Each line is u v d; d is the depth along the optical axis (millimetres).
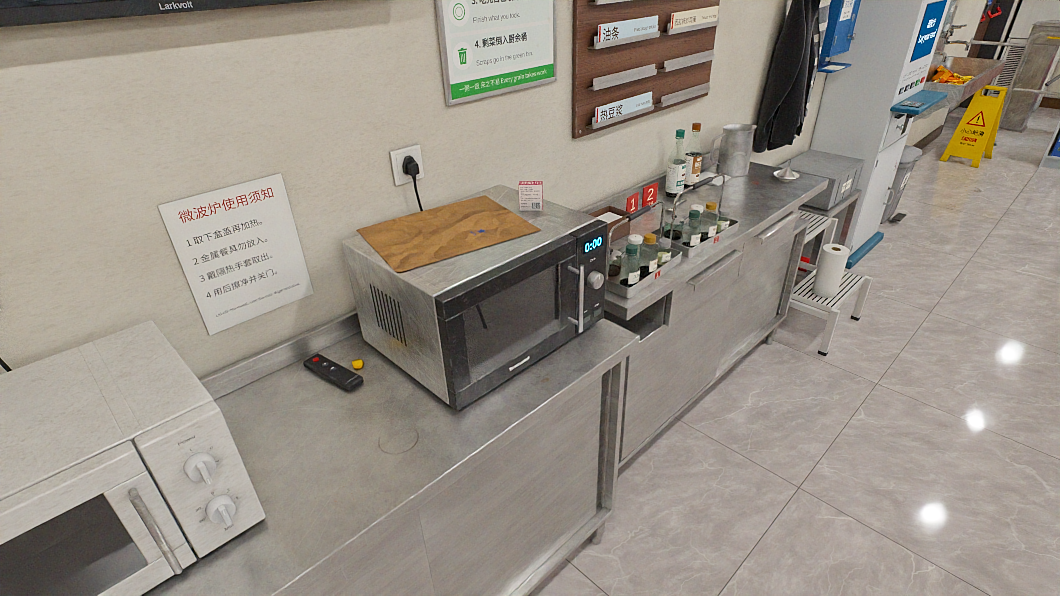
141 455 828
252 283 1257
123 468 786
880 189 3396
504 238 1277
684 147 2342
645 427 2015
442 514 1218
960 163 4951
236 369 1288
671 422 2368
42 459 775
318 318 1411
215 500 897
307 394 1286
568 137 1821
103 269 1052
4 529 710
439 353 1155
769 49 2555
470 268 1165
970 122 4830
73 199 983
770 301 2564
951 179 4633
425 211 1422
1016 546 1846
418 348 1219
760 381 2573
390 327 1284
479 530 1345
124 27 949
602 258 1385
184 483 858
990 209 4108
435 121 1446
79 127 954
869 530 1911
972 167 4858
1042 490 2029
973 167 4857
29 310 996
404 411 1230
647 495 2057
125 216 1046
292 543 961
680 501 2031
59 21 834
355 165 1334
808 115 3142
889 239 3745
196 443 849
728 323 2291
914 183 4580
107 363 957
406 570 1159
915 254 3559
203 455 852
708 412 2412
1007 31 6231
